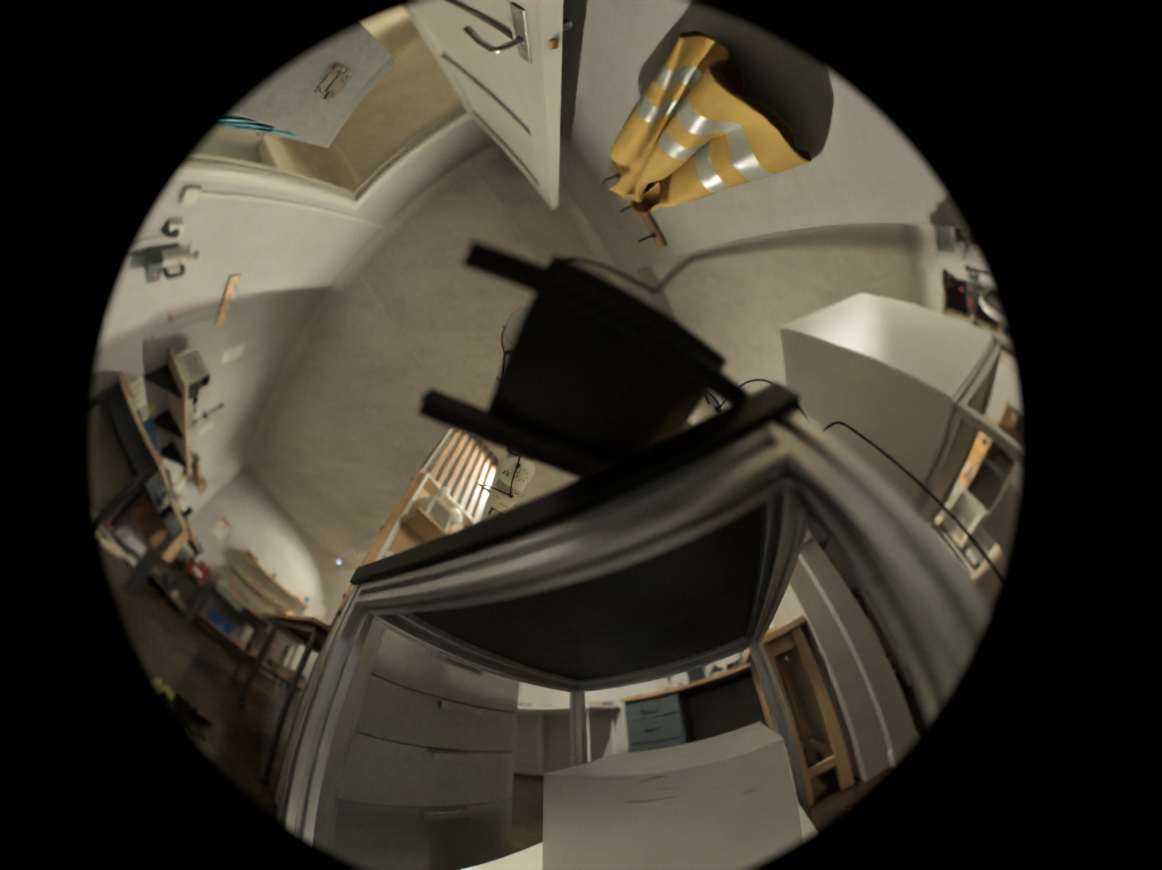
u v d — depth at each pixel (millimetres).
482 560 240
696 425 211
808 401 1065
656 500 197
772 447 157
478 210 1341
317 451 2407
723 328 1759
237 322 780
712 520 175
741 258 1433
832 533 108
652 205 588
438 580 245
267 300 914
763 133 118
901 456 475
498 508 682
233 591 1554
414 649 518
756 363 1888
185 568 814
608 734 1420
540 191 886
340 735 229
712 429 196
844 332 712
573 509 222
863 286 1258
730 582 316
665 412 232
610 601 319
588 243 1482
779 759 103
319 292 1375
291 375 1897
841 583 538
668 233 689
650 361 208
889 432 527
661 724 1040
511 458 704
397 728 323
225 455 1646
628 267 1306
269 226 498
